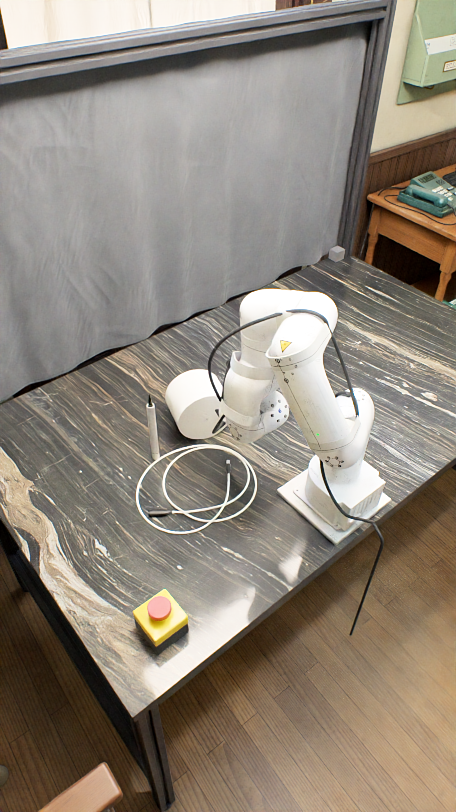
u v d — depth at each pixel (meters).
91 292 1.447
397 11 1.841
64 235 1.308
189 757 1.498
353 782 1.463
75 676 1.641
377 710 1.588
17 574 1.741
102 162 1.261
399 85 2.033
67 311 1.423
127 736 1.331
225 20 1.242
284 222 1.762
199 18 1.442
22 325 1.367
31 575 1.635
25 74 1.021
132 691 0.939
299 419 0.935
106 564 1.107
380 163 2.189
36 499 1.216
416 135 2.244
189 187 1.455
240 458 1.303
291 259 1.893
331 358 1.577
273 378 1.034
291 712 1.581
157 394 1.460
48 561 1.110
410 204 2.147
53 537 1.149
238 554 1.127
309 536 1.160
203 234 1.567
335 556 1.140
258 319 0.929
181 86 1.284
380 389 1.487
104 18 1.308
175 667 0.968
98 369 1.527
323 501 1.151
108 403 1.433
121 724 1.349
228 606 1.049
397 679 1.649
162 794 1.307
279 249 1.805
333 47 1.503
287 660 1.684
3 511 1.192
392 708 1.593
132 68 1.198
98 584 1.076
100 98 1.182
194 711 1.579
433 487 2.159
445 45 2.032
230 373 1.031
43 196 1.222
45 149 1.173
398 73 1.997
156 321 1.649
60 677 1.638
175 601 0.997
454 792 1.451
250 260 1.744
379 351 1.603
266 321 0.957
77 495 1.225
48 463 1.288
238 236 1.663
